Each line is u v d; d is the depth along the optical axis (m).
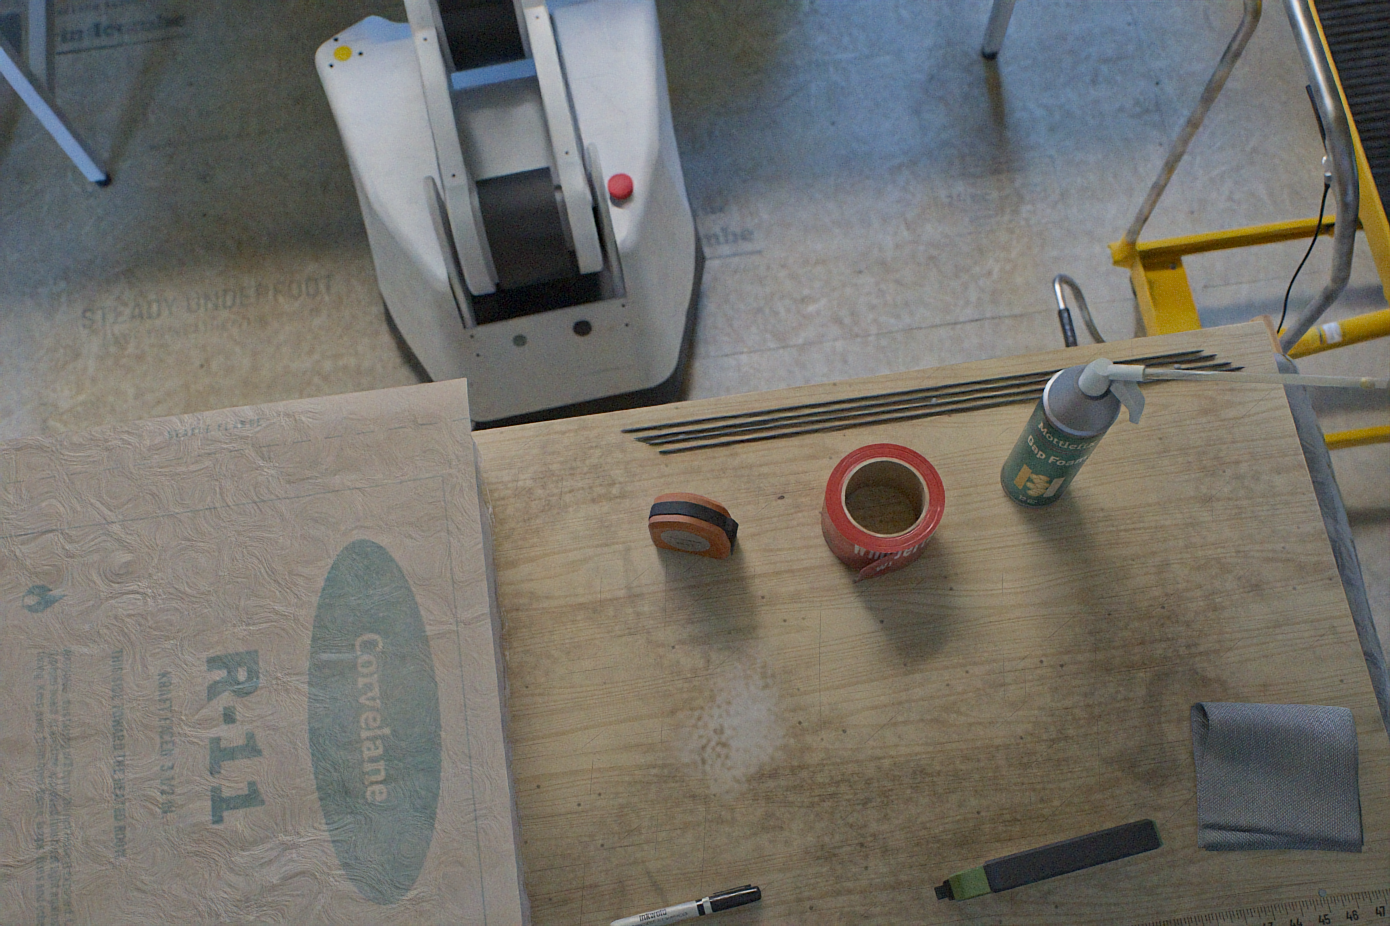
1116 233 2.110
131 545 1.054
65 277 2.152
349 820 0.989
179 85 2.250
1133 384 0.939
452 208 1.619
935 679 1.095
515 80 1.775
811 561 1.128
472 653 1.020
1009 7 2.087
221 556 1.049
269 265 2.145
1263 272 2.080
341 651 1.026
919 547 1.080
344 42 1.803
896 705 1.090
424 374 1.995
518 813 1.076
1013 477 1.103
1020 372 1.171
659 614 1.119
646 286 1.776
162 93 2.247
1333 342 1.913
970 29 2.228
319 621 1.033
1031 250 2.105
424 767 0.999
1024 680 1.093
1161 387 1.162
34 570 1.050
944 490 1.142
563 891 1.057
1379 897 1.034
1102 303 2.076
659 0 2.266
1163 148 2.151
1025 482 1.090
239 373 2.092
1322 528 1.121
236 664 1.025
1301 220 1.937
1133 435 1.150
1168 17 2.222
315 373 2.086
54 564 1.051
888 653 1.103
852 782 1.074
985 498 1.139
